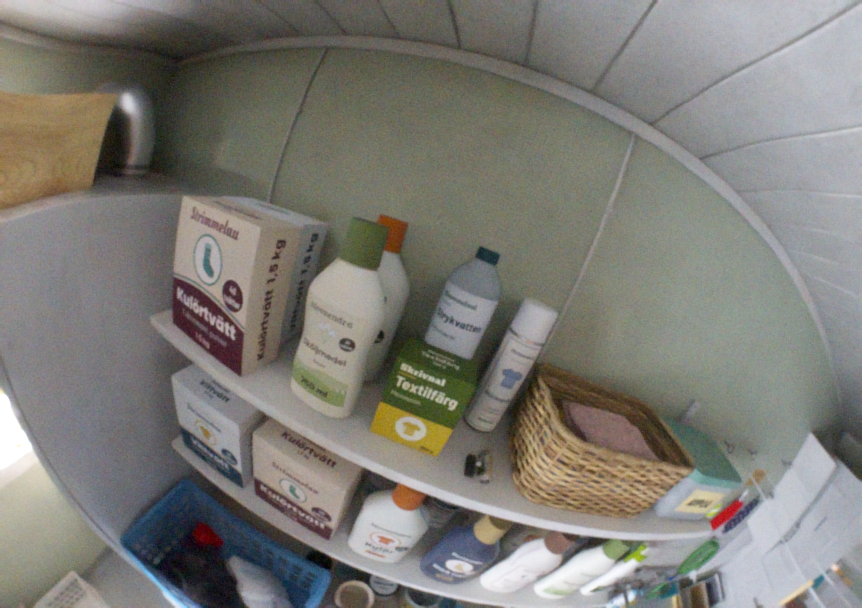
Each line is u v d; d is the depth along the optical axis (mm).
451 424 337
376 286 318
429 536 525
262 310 346
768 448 410
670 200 384
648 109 312
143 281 354
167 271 405
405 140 451
